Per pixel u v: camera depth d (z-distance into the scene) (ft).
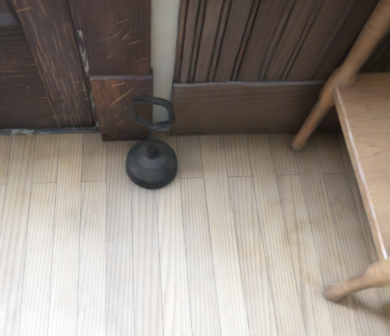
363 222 2.574
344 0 1.805
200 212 2.572
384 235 1.770
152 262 2.429
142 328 2.271
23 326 2.258
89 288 2.355
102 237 2.486
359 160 1.925
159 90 2.394
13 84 2.312
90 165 2.691
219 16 1.858
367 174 1.894
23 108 2.531
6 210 2.542
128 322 2.282
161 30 1.958
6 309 2.293
